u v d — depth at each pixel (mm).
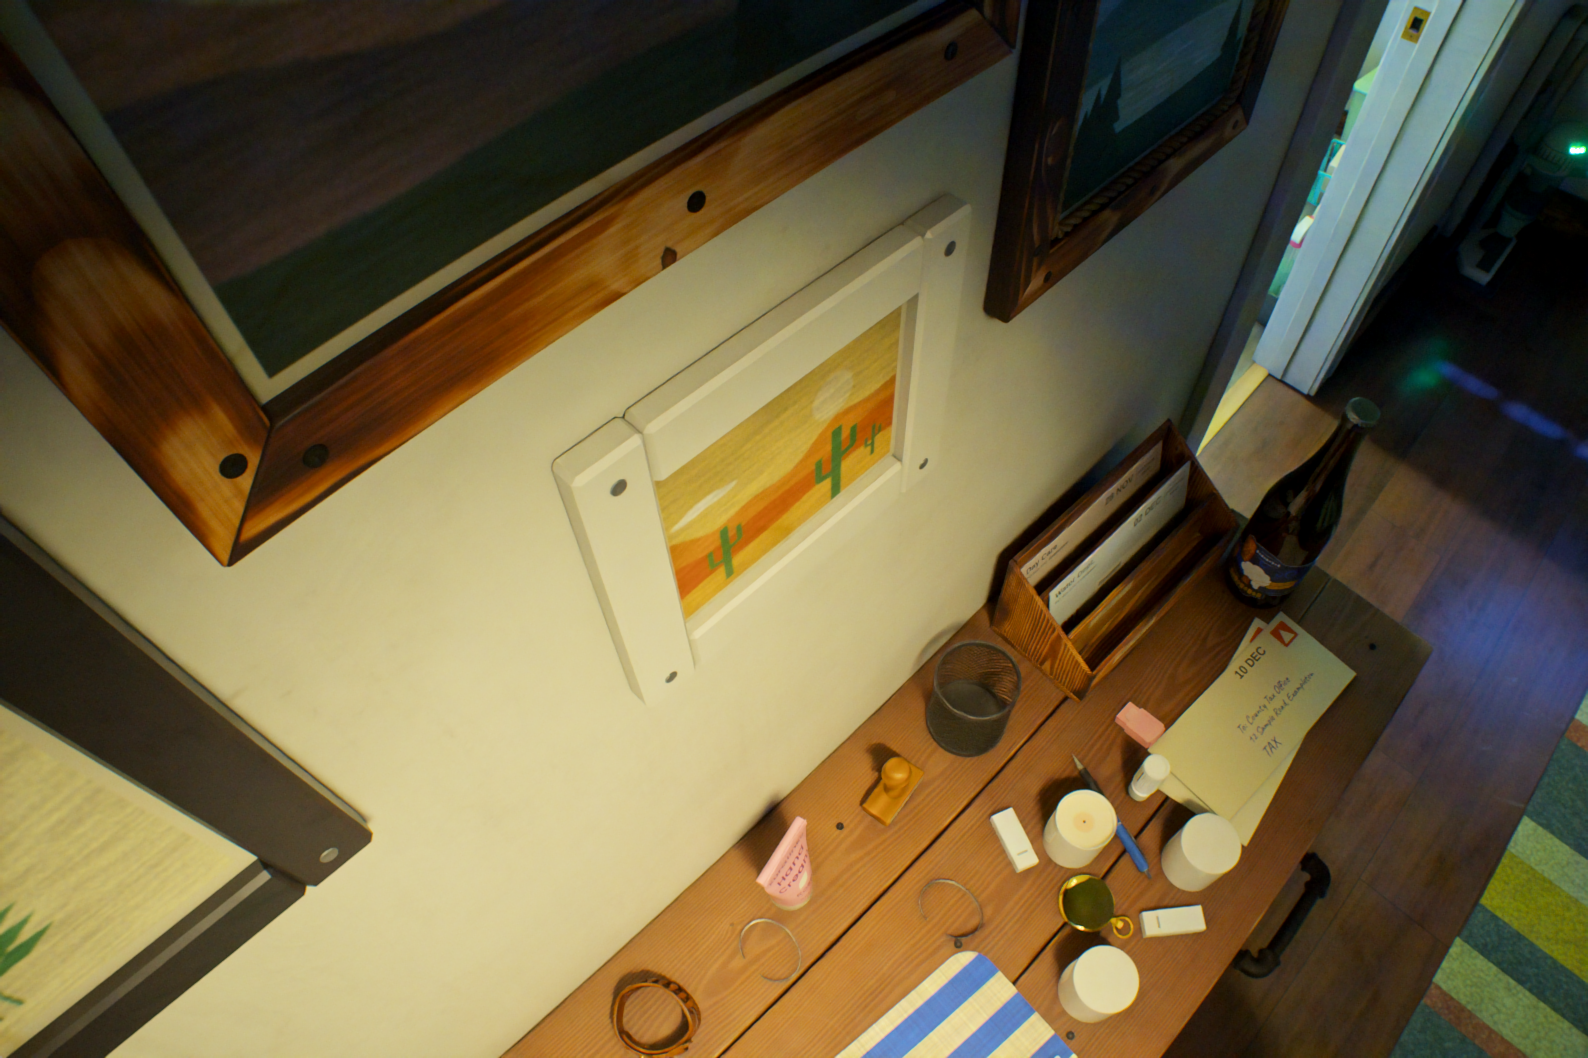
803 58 351
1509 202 2339
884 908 870
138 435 239
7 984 326
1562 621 1863
